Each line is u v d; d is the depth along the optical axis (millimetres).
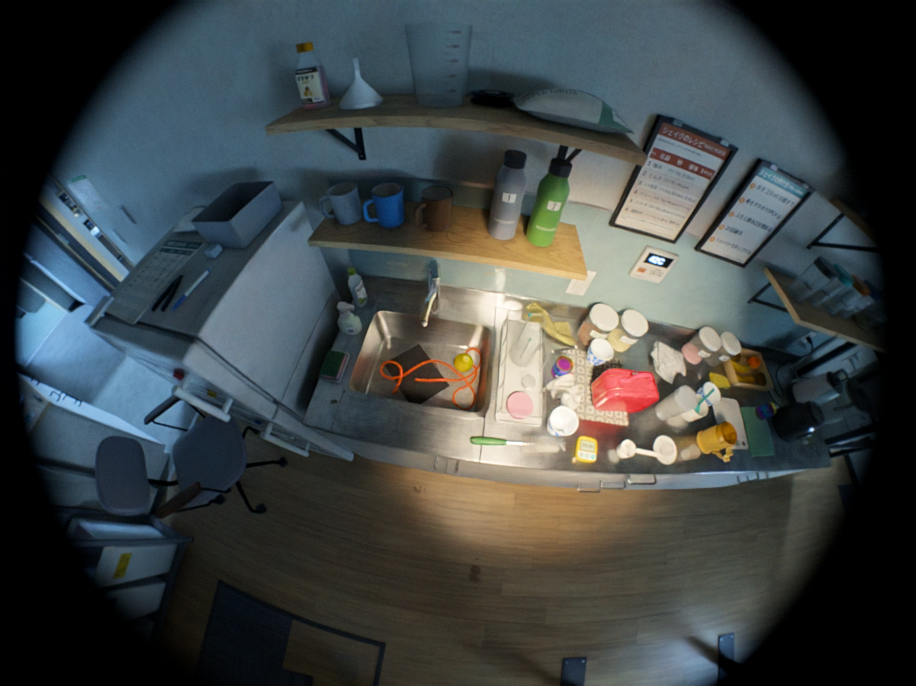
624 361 969
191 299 499
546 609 1078
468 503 1408
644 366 959
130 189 738
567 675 860
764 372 909
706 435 751
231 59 416
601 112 371
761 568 1033
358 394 866
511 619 1054
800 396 811
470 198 725
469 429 821
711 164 469
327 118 393
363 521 1323
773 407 784
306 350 896
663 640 907
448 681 865
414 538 1291
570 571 1188
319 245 662
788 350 930
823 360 832
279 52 418
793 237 527
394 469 1498
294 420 857
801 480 1321
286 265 714
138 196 771
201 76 438
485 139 579
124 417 1456
